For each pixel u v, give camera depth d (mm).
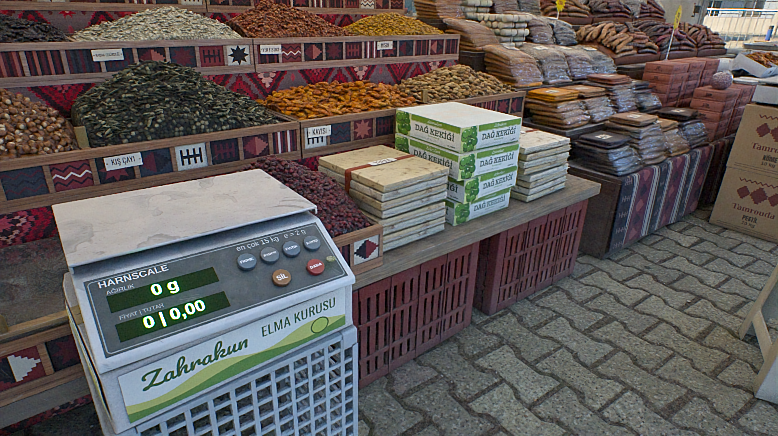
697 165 2416
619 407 1318
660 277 1971
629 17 3749
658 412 1310
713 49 3696
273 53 1674
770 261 2123
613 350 1544
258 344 659
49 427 1209
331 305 726
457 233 1402
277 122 1403
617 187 1958
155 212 703
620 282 1933
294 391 728
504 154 1454
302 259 683
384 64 1988
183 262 622
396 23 2078
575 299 1807
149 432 1203
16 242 1046
